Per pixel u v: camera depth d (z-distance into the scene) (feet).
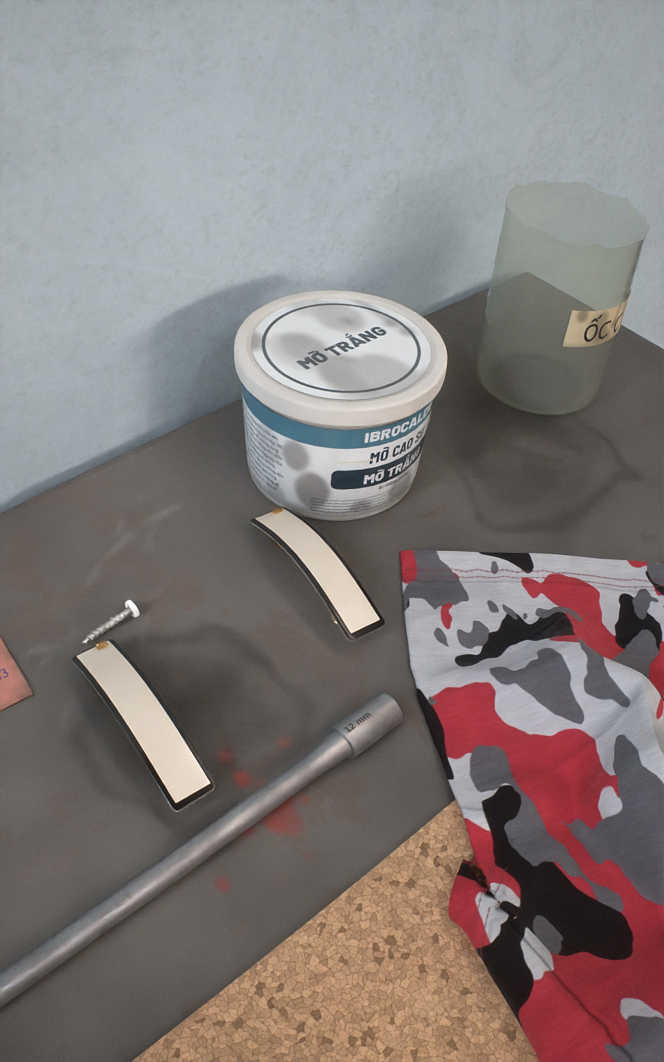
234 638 1.458
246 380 1.507
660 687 1.417
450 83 1.799
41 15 1.164
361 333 1.603
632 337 2.186
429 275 2.152
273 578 1.554
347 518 1.654
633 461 1.845
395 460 1.586
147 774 1.275
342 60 1.575
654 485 1.797
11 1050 0.997
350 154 1.735
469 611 1.519
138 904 1.112
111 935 1.108
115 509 1.643
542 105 2.050
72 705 1.346
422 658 1.445
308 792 1.275
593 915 1.146
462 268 2.228
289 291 1.855
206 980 1.078
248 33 1.408
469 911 1.110
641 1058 0.952
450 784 1.285
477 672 1.394
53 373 1.562
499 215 2.200
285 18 1.437
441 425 1.879
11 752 1.281
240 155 1.555
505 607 1.528
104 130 1.343
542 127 2.102
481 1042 1.034
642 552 1.660
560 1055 0.974
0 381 1.492
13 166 1.276
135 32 1.275
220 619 1.483
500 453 1.830
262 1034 1.025
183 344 1.739
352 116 1.676
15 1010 1.030
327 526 1.650
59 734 1.309
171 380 1.775
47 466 1.679
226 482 1.713
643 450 1.873
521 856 1.186
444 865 1.196
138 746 1.232
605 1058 0.955
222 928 1.127
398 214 1.942
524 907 1.115
